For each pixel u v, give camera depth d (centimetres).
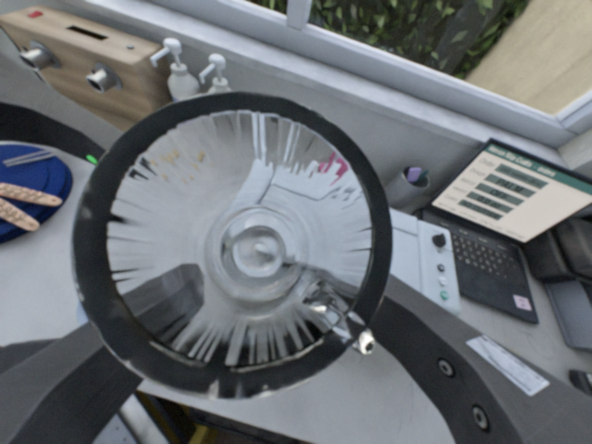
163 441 45.6
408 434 32.9
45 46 41.0
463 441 5.3
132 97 46.4
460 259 50.5
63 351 5.1
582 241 46.7
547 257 51.9
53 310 32.0
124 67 40.4
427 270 33.3
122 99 47.7
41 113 8.6
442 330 6.2
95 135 9.4
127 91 45.3
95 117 9.8
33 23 40.0
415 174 45.6
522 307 47.1
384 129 50.6
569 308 48.2
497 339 43.9
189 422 68.6
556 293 51.4
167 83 49.7
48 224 38.0
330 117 51.8
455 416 5.6
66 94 51.2
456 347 5.6
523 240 54.9
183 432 62.4
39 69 41.5
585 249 45.8
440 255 35.3
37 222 37.0
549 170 43.4
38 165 40.4
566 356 45.0
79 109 9.5
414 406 35.0
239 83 50.7
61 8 46.7
